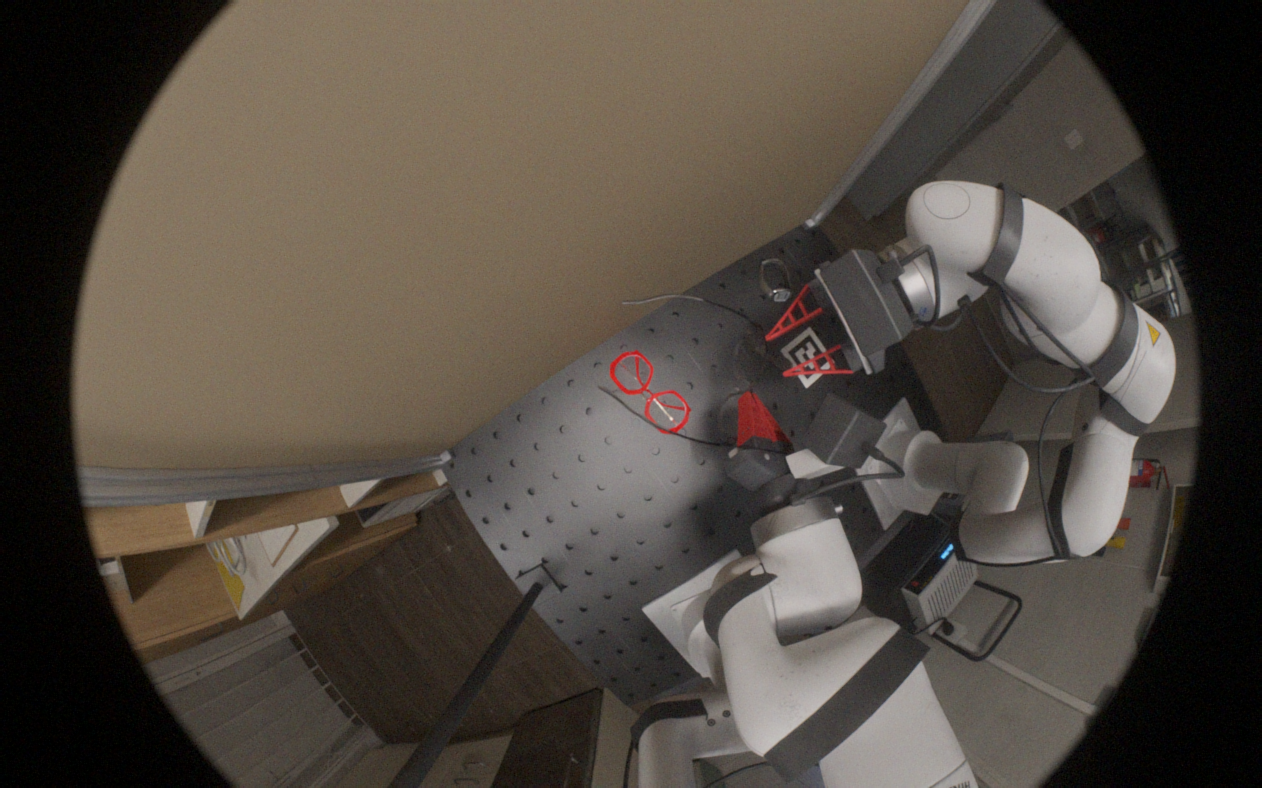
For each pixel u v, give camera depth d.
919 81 0.181
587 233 0.240
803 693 0.114
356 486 0.491
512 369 0.396
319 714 0.840
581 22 0.078
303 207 0.076
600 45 0.094
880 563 1.032
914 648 0.109
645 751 0.174
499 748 0.898
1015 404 1.142
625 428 0.518
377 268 0.137
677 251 0.374
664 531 0.499
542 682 1.189
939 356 1.387
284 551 0.409
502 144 0.123
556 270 0.263
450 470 0.508
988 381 1.372
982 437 1.185
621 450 0.514
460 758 0.836
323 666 1.115
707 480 0.508
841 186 0.435
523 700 1.169
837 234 1.463
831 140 0.281
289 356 0.127
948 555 0.788
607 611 0.481
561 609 0.481
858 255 0.169
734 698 0.138
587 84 0.114
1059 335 0.099
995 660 0.406
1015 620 0.461
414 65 0.061
